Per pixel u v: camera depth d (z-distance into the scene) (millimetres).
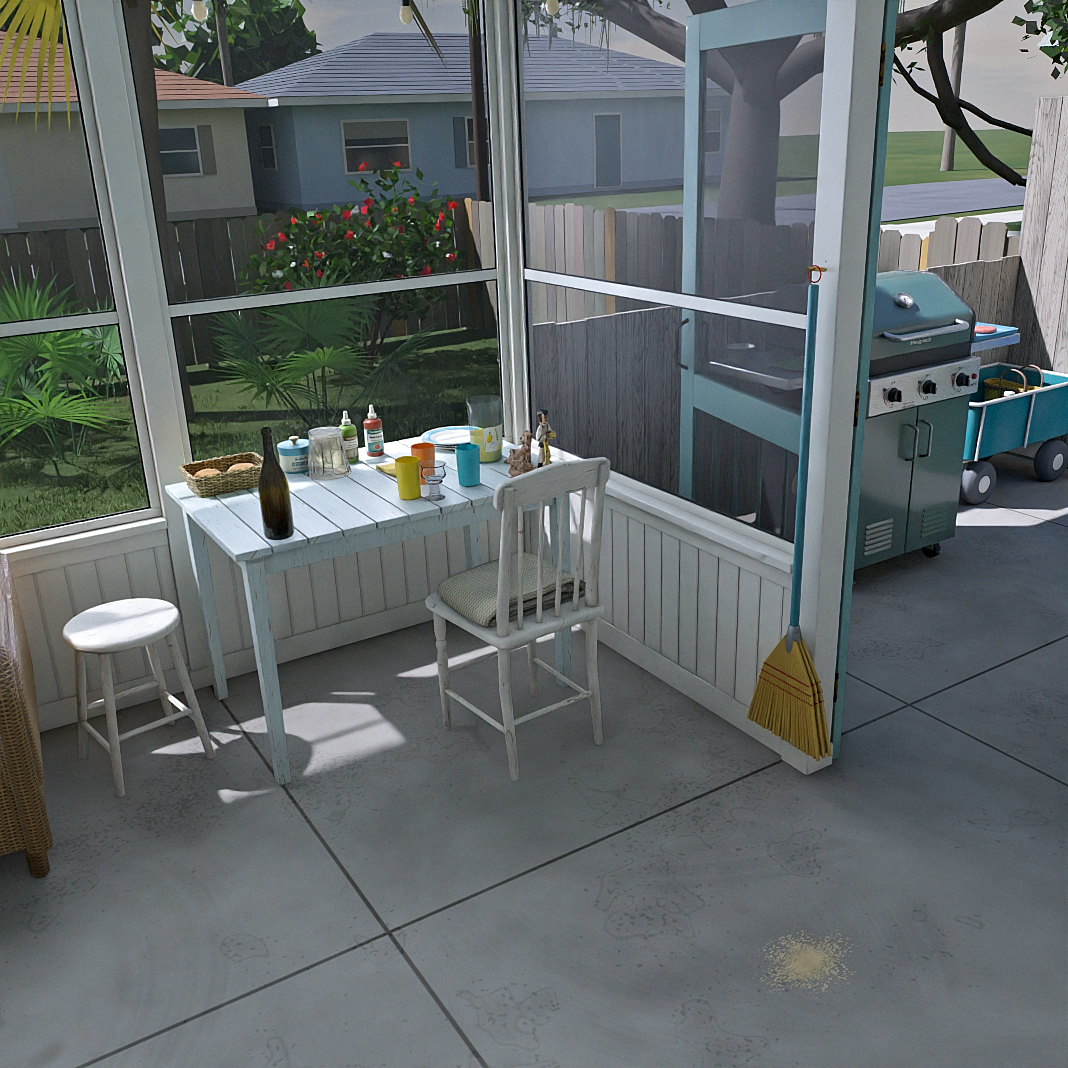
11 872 2740
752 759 3104
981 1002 2228
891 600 4085
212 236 9063
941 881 2583
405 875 2674
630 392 4341
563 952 2406
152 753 3249
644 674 3606
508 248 3781
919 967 2326
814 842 2739
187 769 3160
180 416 3363
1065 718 3252
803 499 2739
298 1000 2300
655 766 3088
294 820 2906
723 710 3309
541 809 2913
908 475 4127
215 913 2568
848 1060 2104
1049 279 5327
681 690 3479
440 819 2887
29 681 2826
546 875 2655
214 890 2647
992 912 2477
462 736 3278
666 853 2719
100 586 3361
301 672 3706
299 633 3787
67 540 3241
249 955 2432
